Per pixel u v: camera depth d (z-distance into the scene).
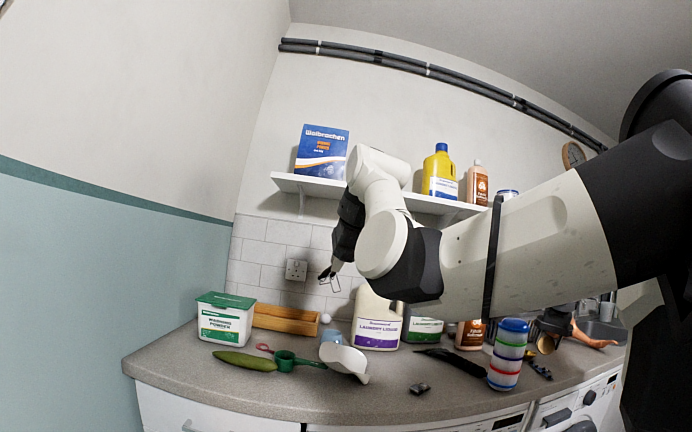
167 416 0.338
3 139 0.088
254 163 1.009
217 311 0.550
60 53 0.131
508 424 0.417
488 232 0.151
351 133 1.075
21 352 0.107
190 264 0.642
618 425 0.485
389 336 0.693
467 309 0.163
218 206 0.802
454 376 0.533
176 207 0.540
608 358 0.493
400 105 1.121
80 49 0.161
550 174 1.213
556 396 0.444
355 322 0.710
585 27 0.655
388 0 0.912
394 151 1.090
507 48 1.026
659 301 0.102
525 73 1.164
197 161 0.609
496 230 0.140
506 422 0.417
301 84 1.072
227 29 0.550
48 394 0.130
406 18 1.011
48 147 0.163
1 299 0.093
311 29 1.115
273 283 0.961
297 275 0.943
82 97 0.200
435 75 1.129
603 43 0.675
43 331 0.156
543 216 0.118
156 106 0.383
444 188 0.923
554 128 1.266
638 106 0.078
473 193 0.959
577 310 1.039
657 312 0.104
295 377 0.473
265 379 0.439
